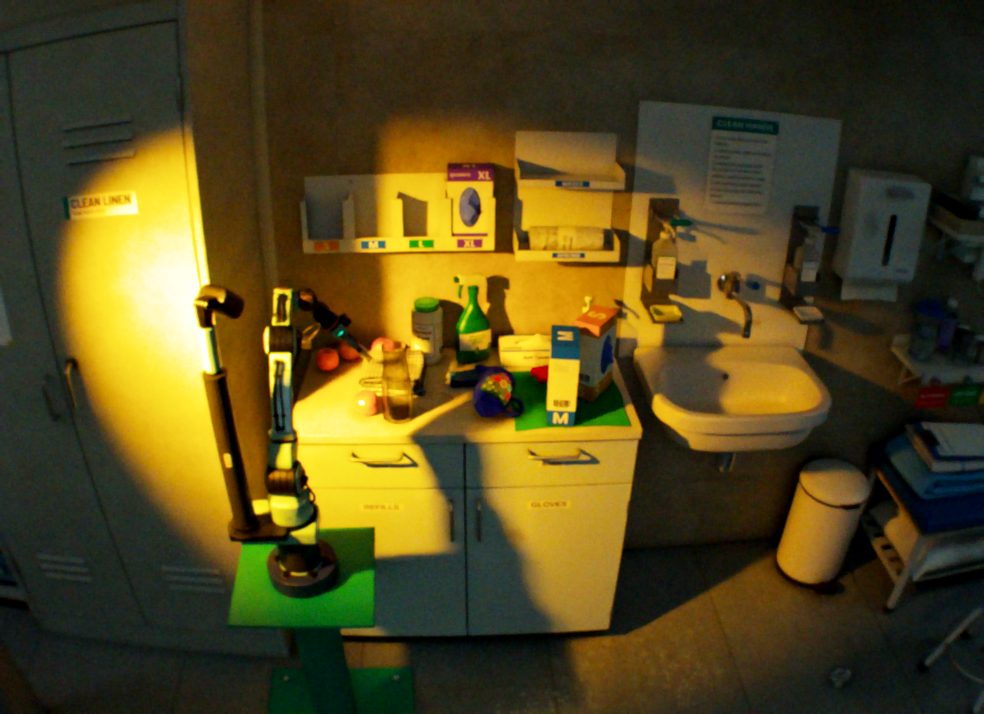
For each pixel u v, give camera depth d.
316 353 2.260
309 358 2.302
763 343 2.382
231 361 1.812
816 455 2.636
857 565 2.659
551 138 2.027
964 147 2.087
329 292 2.203
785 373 2.277
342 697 1.890
